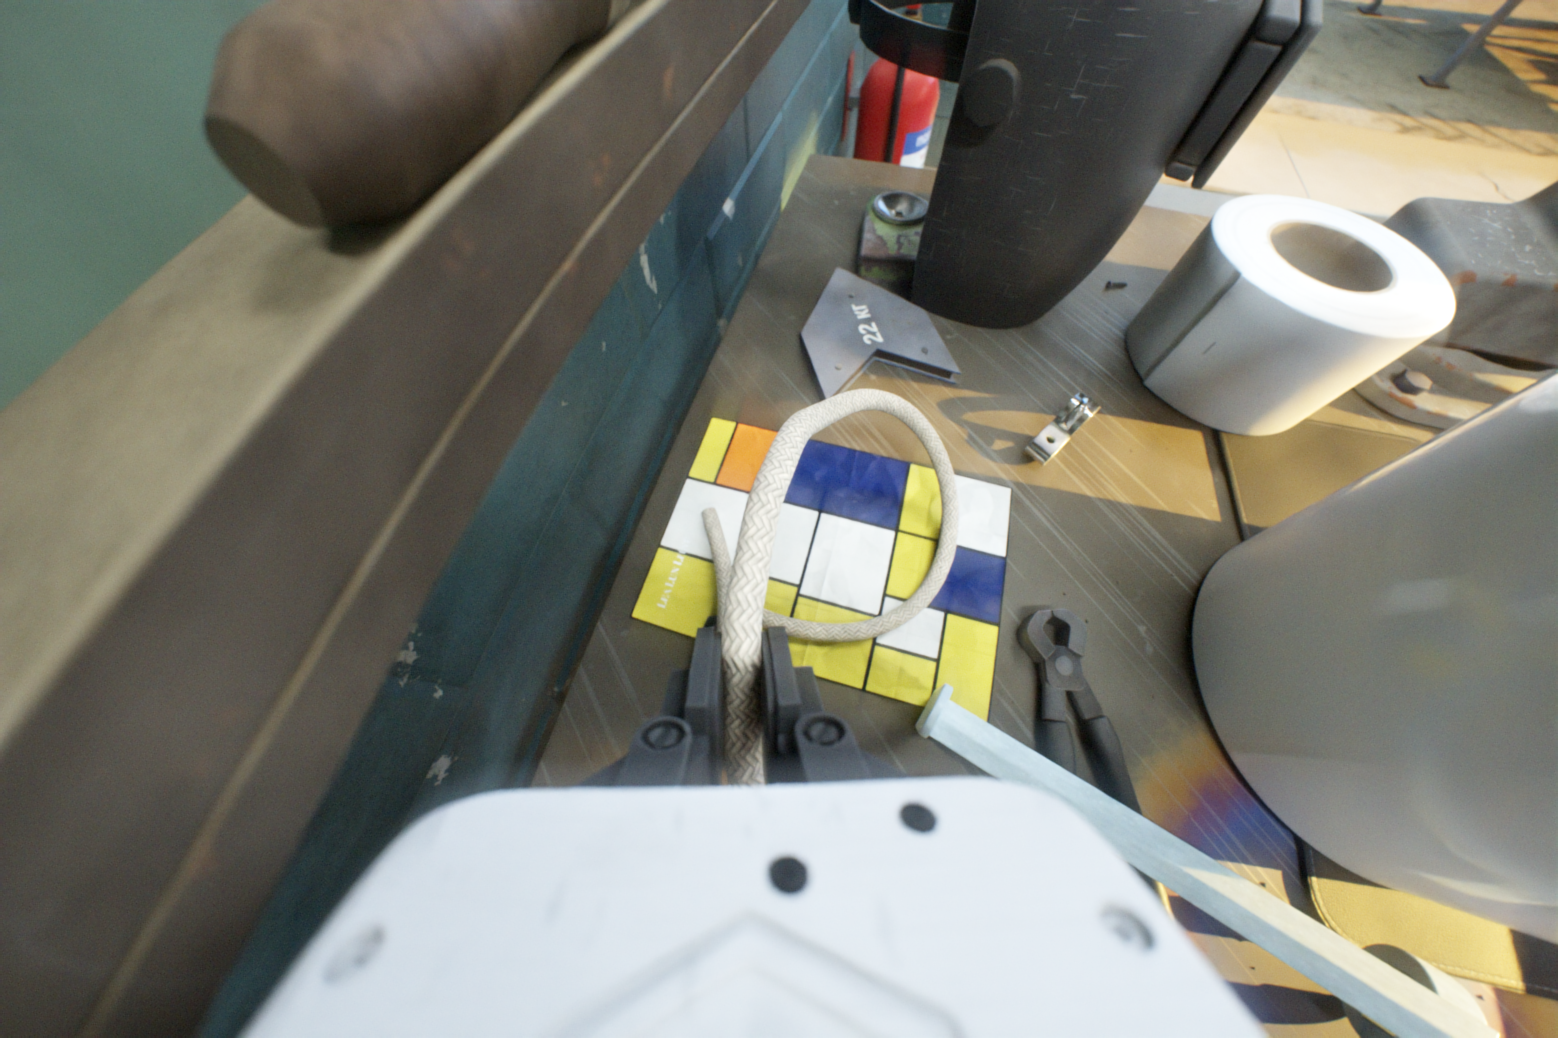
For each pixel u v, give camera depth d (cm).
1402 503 17.3
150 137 7.4
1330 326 25.0
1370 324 24.6
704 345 46.6
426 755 22.1
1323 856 22.1
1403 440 32.5
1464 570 14.3
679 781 8.2
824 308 40.1
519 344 6.4
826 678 28.6
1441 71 212.5
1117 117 23.1
